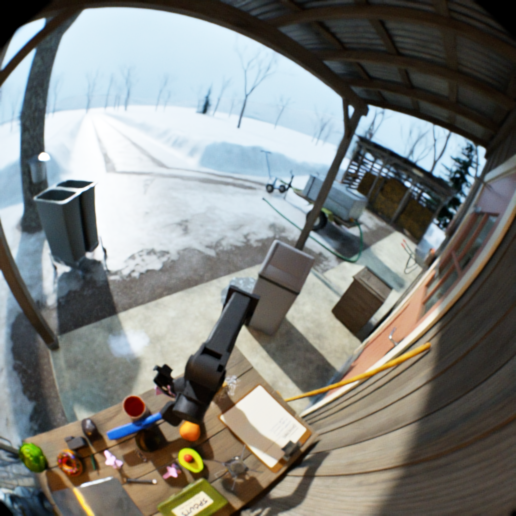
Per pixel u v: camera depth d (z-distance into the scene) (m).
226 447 0.569
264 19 0.708
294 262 1.594
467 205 1.240
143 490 0.350
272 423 0.678
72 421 0.808
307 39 0.907
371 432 0.427
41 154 1.503
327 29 0.707
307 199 4.260
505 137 0.513
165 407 0.369
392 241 5.761
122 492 0.307
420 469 0.167
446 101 0.885
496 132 0.662
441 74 0.558
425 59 0.575
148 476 0.398
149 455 0.458
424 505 0.092
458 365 0.309
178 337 1.674
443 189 5.447
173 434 0.548
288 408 0.747
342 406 0.876
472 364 0.259
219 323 0.442
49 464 0.228
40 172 1.546
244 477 0.496
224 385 0.740
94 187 1.544
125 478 0.355
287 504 0.334
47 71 0.709
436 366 0.396
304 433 0.672
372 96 1.693
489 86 0.348
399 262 4.619
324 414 1.007
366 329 2.438
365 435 0.438
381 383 0.699
